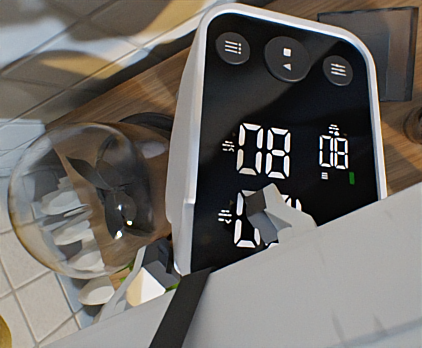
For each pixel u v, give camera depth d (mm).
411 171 366
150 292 161
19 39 288
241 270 110
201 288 111
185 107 193
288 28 201
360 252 91
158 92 425
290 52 196
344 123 193
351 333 77
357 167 188
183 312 105
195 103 171
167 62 417
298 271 98
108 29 332
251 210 147
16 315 624
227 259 156
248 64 187
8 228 676
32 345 630
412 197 95
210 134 171
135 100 434
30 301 660
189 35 427
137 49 404
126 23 335
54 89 418
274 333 87
